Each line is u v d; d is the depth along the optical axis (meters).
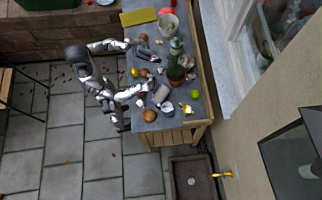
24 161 2.440
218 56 1.659
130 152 2.408
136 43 1.612
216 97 1.761
